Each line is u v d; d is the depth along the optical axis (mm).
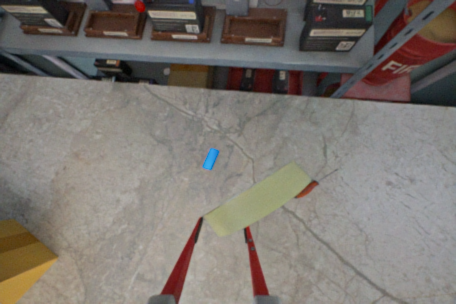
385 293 390
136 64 996
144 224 446
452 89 1041
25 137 508
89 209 461
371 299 390
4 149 505
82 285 430
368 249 407
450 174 424
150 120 494
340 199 429
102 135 495
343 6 428
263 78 931
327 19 424
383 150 442
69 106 517
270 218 431
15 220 466
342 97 762
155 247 435
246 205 122
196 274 419
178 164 468
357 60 503
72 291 429
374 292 391
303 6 544
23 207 473
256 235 426
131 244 440
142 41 557
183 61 559
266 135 467
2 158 501
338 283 399
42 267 415
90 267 436
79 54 581
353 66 501
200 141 475
